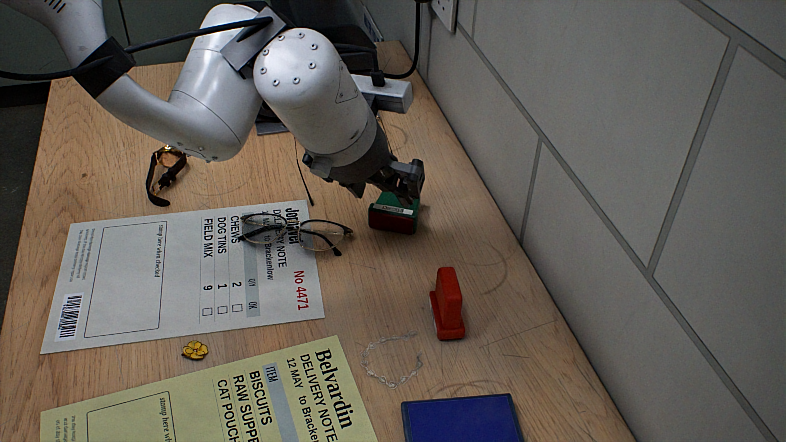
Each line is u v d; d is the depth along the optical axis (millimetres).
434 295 780
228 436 660
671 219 563
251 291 802
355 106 626
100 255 842
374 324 770
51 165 978
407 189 782
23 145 2287
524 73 791
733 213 491
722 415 537
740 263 492
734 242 494
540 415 686
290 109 578
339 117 611
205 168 980
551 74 727
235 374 714
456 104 1038
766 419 490
